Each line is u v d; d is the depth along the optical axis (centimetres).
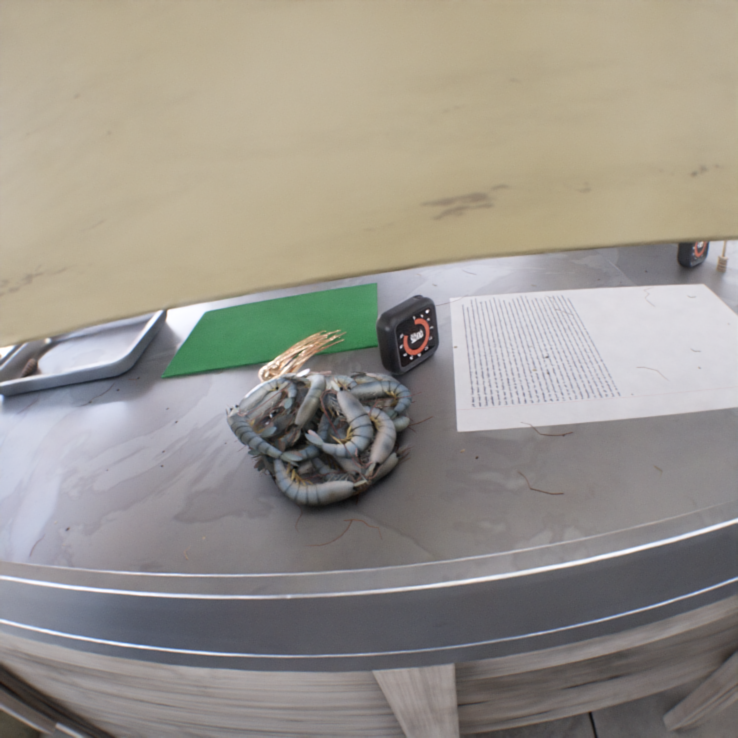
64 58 9.1
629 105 10.3
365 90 10.3
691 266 66.4
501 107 10.5
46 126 10.1
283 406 45.7
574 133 10.8
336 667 28.2
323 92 10.3
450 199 11.9
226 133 10.8
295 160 11.3
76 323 13.7
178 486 42.8
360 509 37.7
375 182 11.6
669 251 73.8
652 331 52.9
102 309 13.4
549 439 41.0
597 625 26.2
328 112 10.6
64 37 8.7
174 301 13.4
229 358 62.6
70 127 10.2
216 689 42.1
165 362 65.7
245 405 42.6
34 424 56.8
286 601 22.7
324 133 10.9
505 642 26.5
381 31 9.5
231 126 10.7
